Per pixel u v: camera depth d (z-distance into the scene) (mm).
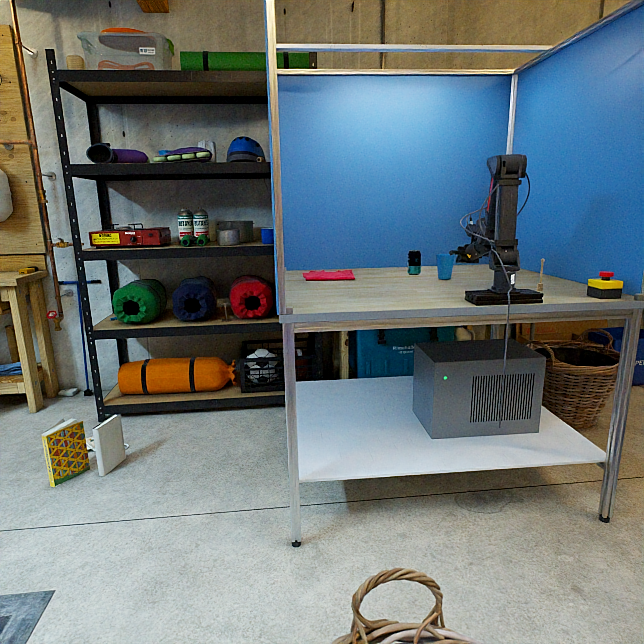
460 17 2601
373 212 2205
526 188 2066
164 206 2670
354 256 2246
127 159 2337
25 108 2480
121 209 2649
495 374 1682
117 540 1556
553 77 1835
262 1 2480
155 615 1264
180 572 1413
